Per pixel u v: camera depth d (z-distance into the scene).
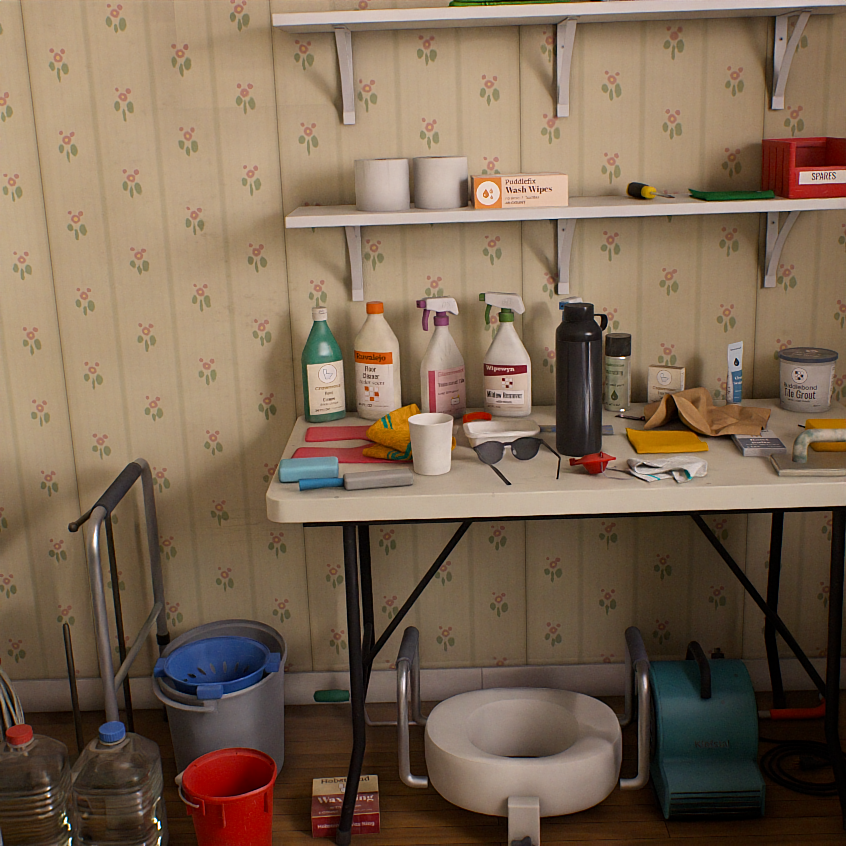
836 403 2.554
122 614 2.789
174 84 2.469
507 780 2.238
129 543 2.741
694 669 2.417
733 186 2.520
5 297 2.590
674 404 2.415
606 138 2.495
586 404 2.205
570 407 2.211
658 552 2.742
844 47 2.444
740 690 2.368
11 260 2.568
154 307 2.594
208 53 2.452
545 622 2.790
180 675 2.483
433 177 2.333
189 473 2.696
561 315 2.595
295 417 2.659
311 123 2.489
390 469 2.200
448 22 2.276
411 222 2.294
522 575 2.759
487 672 2.812
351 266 2.515
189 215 2.541
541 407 2.607
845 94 2.469
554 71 2.459
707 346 2.613
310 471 2.133
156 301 2.591
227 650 2.549
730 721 2.343
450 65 2.457
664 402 2.366
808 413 2.482
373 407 2.535
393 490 2.080
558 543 2.737
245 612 2.787
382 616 2.788
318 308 2.494
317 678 2.818
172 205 2.535
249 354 2.621
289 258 2.565
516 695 2.582
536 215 2.290
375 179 2.322
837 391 2.639
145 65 2.459
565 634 2.798
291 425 2.664
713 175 2.514
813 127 2.487
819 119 2.483
